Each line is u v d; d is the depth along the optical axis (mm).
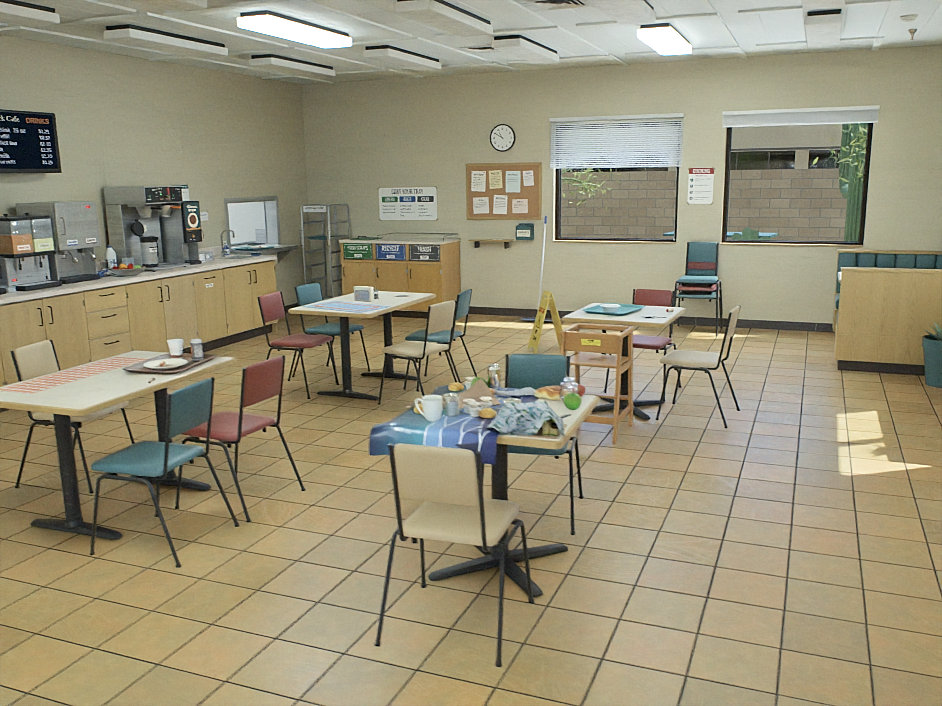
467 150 10651
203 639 3350
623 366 5734
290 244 11346
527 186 10440
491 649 3250
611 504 4657
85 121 8069
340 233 11571
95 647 3306
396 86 10835
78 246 7451
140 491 4949
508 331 9805
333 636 3359
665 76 9594
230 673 3117
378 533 4319
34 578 3884
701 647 3243
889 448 5516
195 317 8602
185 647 3295
